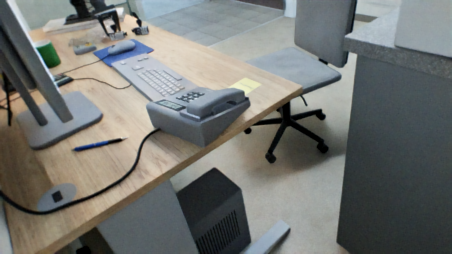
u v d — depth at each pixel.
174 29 3.740
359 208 1.013
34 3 3.263
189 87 0.904
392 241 0.964
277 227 1.272
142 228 0.706
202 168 1.665
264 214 1.377
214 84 0.935
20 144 0.774
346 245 1.183
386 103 0.741
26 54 0.532
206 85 0.935
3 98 1.004
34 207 0.592
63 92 0.996
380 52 0.690
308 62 1.593
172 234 0.786
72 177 0.652
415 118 0.701
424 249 0.873
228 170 1.632
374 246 1.048
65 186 0.628
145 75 0.993
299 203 1.408
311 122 1.907
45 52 1.142
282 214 1.368
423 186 0.773
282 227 1.269
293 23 3.474
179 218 0.782
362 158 0.892
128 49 1.226
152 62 1.089
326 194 1.435
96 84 1.020
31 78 0.644
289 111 1.726
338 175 1.525
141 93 0.929
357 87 0.786
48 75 0.569
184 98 0.775
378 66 0.711
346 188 1.016
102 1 1.311
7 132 0.828
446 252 0.816
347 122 1.871
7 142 0.788
